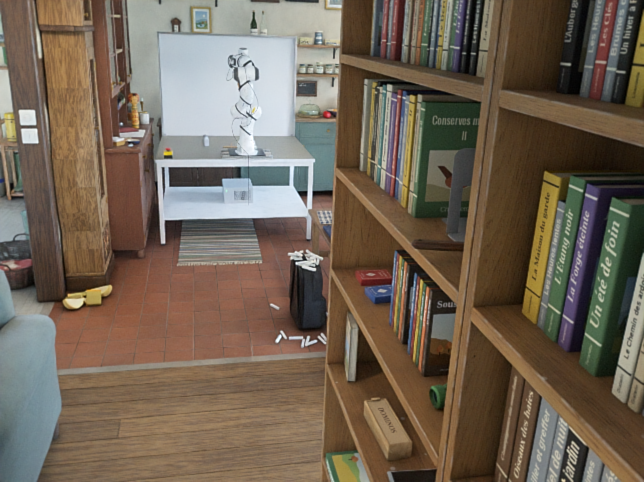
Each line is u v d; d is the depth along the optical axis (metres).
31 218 3.820
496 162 0.794
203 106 5.872
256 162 5.019
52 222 3.853
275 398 3.082
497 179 0.803
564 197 0.759
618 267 0.650
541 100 0.672
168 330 3.716
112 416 2.893
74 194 3.979
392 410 1.590
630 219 0.632
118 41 5.251
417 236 1.144
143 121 5.559
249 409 2.986
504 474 0.907
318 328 3.814
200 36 5.658
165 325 3.776
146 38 6.233
